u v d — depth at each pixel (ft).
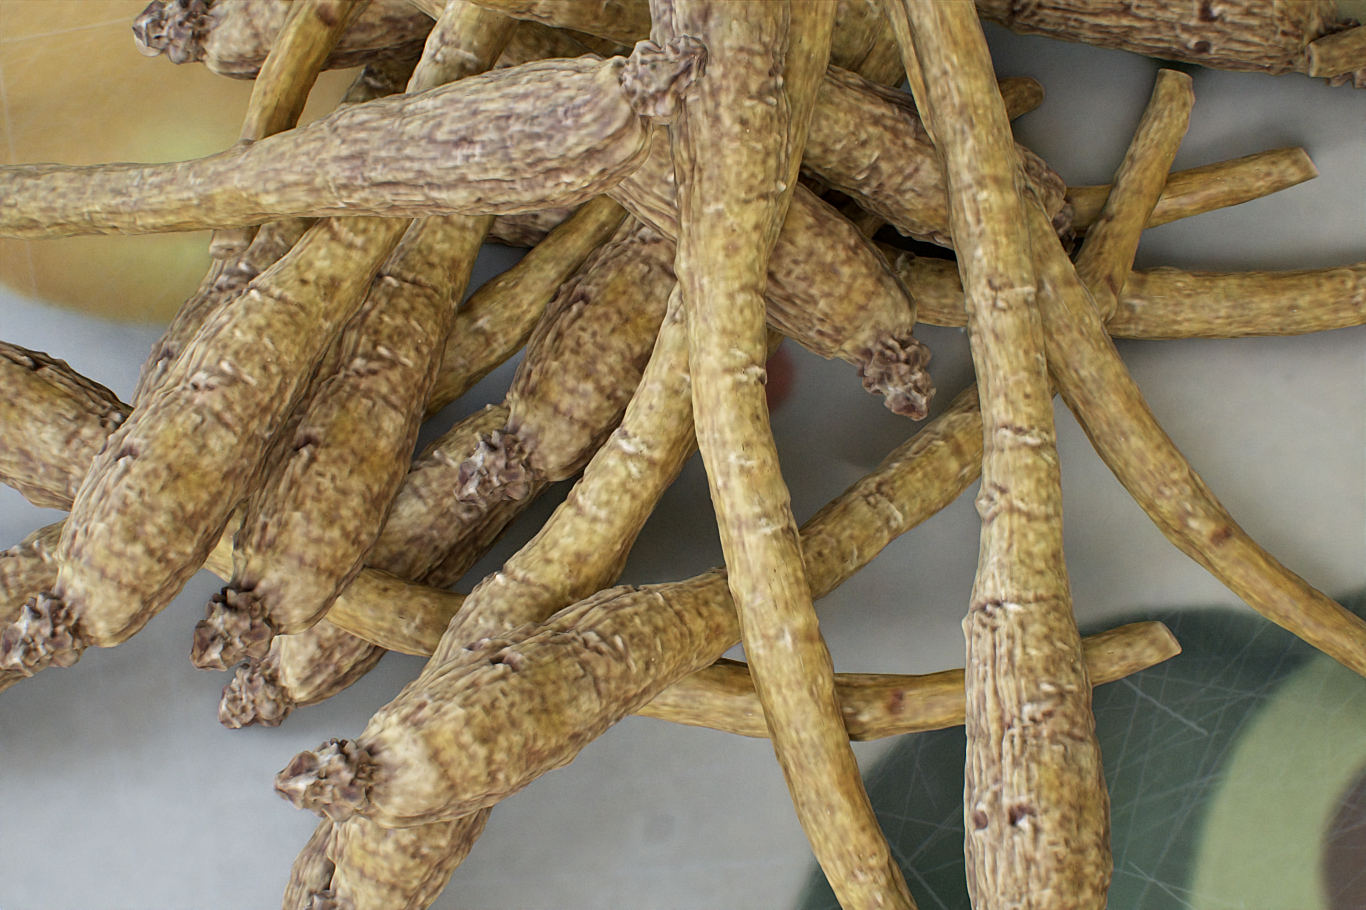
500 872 1.188
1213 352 1.269
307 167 1.113
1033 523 1.117
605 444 1.136
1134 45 1.300
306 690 1.192
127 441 1.104
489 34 1.153
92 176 1.164
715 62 1.103
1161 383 1.264
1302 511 1.242
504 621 1.113
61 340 1.275
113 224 1.160
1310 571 1.232
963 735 1.208
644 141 1.060
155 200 1.144
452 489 1.198
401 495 1.198
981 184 1.139
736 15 1.102
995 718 1.096
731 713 1.137
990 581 1.112
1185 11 1.285
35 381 1.165
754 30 1.104
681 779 1.202
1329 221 1.291
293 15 1.187
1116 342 1.271
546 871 1.188
